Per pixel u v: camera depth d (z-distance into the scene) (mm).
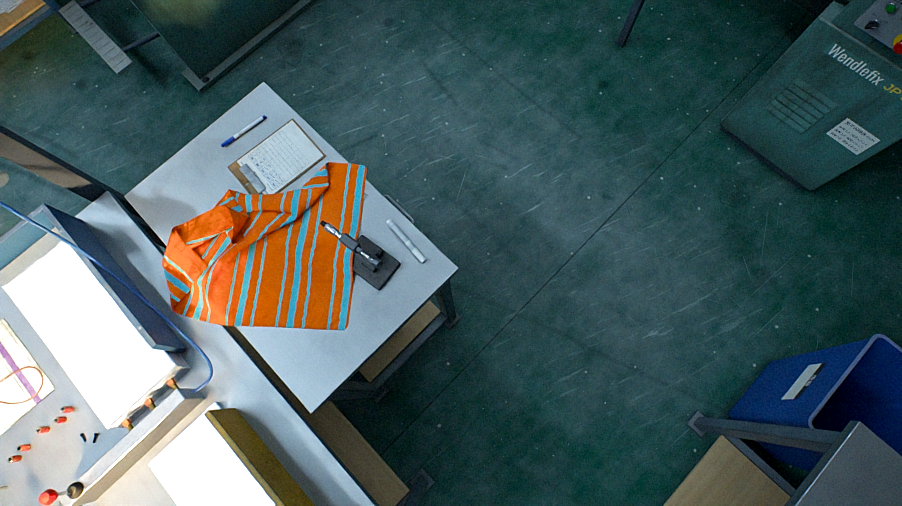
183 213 1323
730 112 2124
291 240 1271
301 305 1235
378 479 1762
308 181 1319
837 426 1785
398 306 1227
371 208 1303
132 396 1159
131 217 1369
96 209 1371
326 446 1179
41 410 1224
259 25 2480
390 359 1878
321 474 1154
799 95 1821
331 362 1196
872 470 1105
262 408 1202
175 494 1139
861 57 1576
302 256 1257
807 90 1785
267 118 1393
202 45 2322
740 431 1589
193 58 2336
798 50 1710
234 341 1251
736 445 1751
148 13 2034
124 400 1157
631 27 2306
